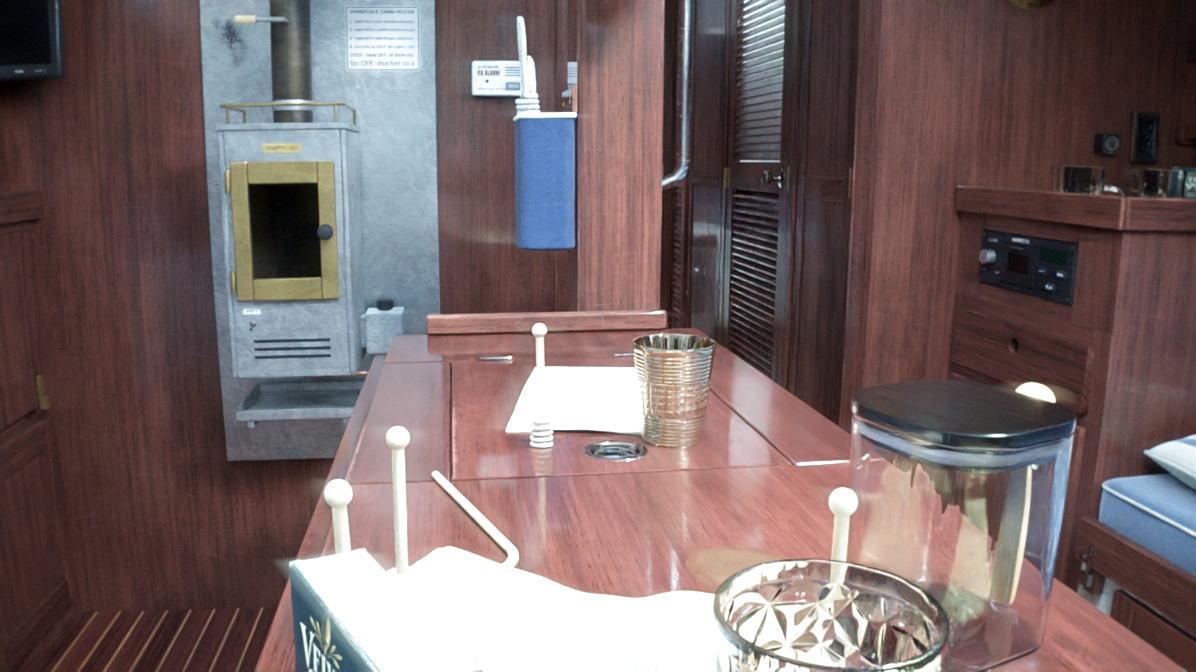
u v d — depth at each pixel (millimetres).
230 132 1548
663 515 646
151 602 1950
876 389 487
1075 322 1653
